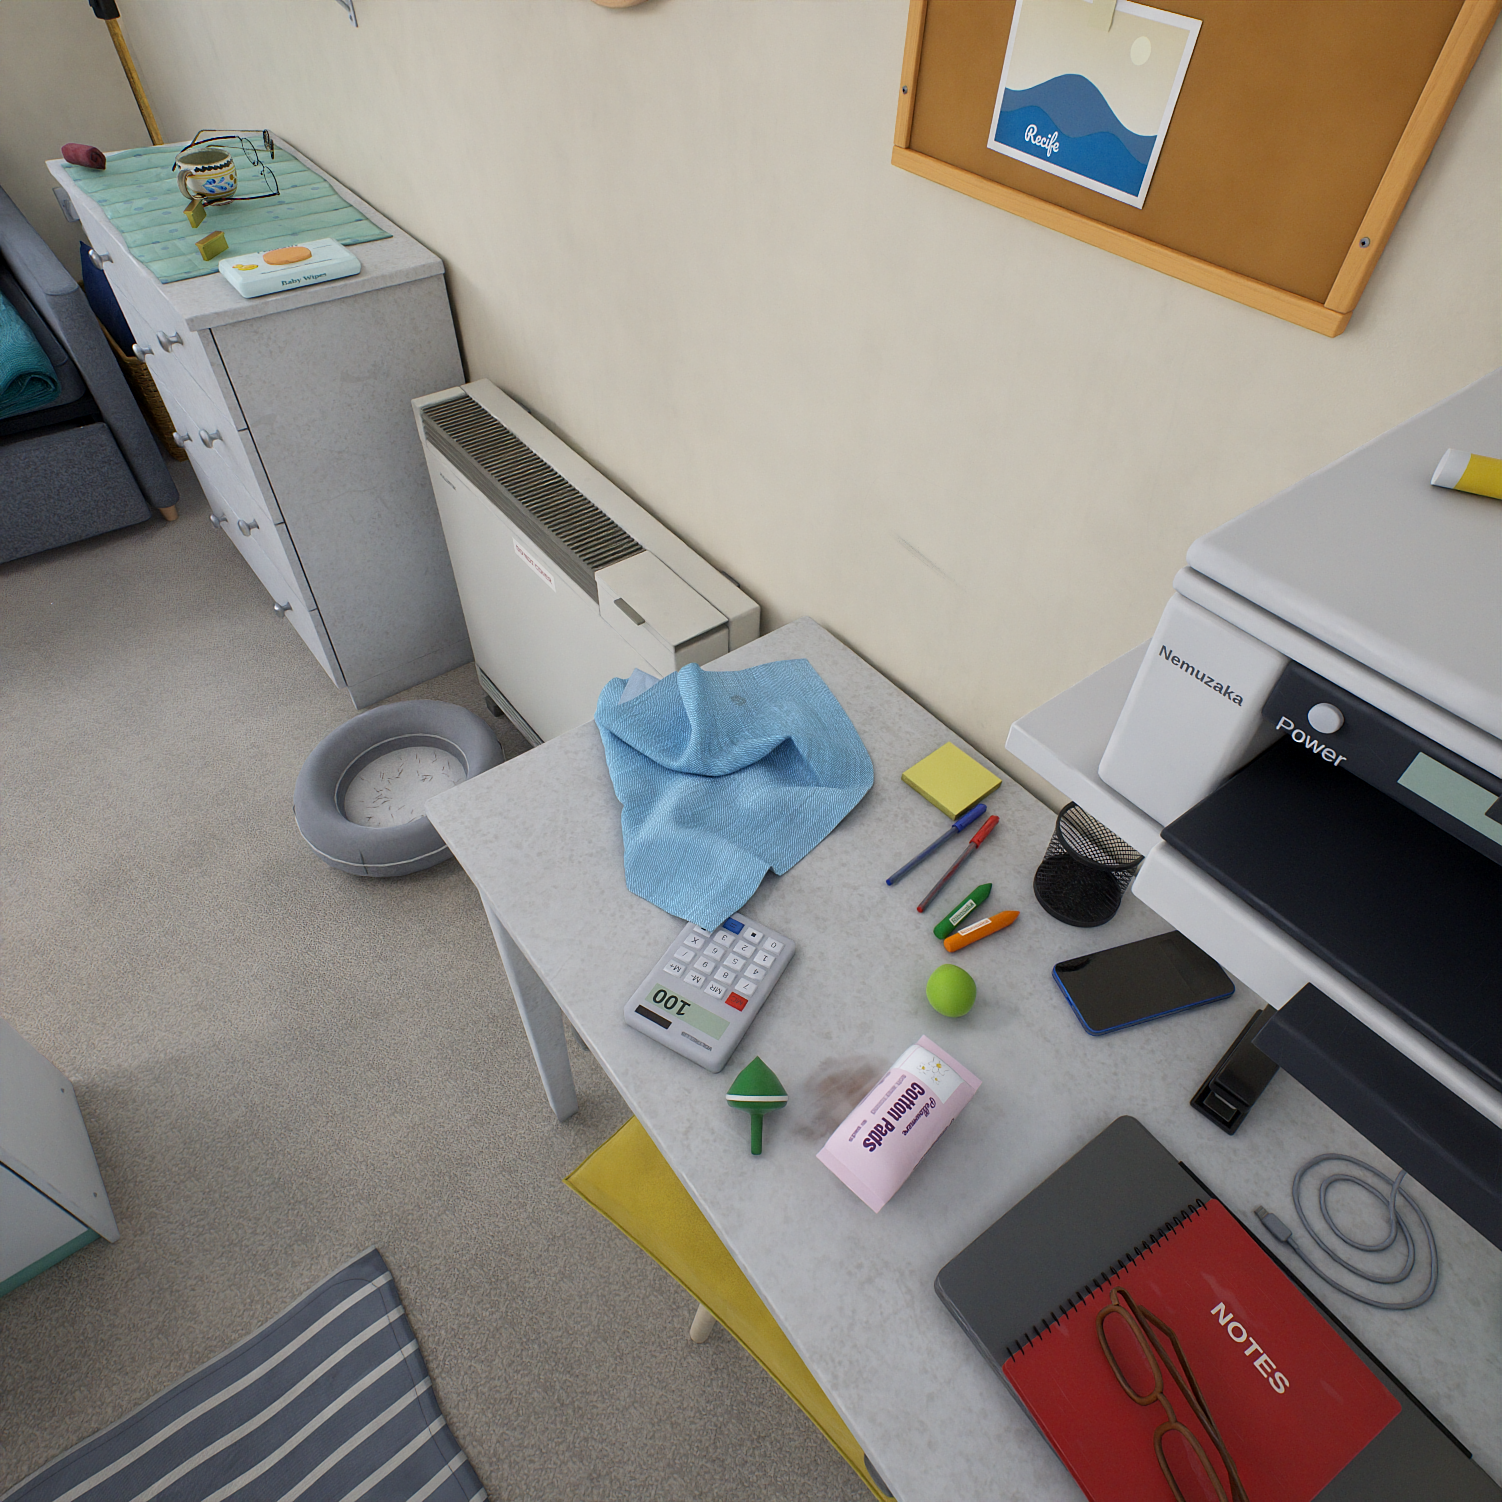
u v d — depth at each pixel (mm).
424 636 2171
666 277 1231
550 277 1469
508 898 968
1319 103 604
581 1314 1387
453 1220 1467
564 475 1561
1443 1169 377
